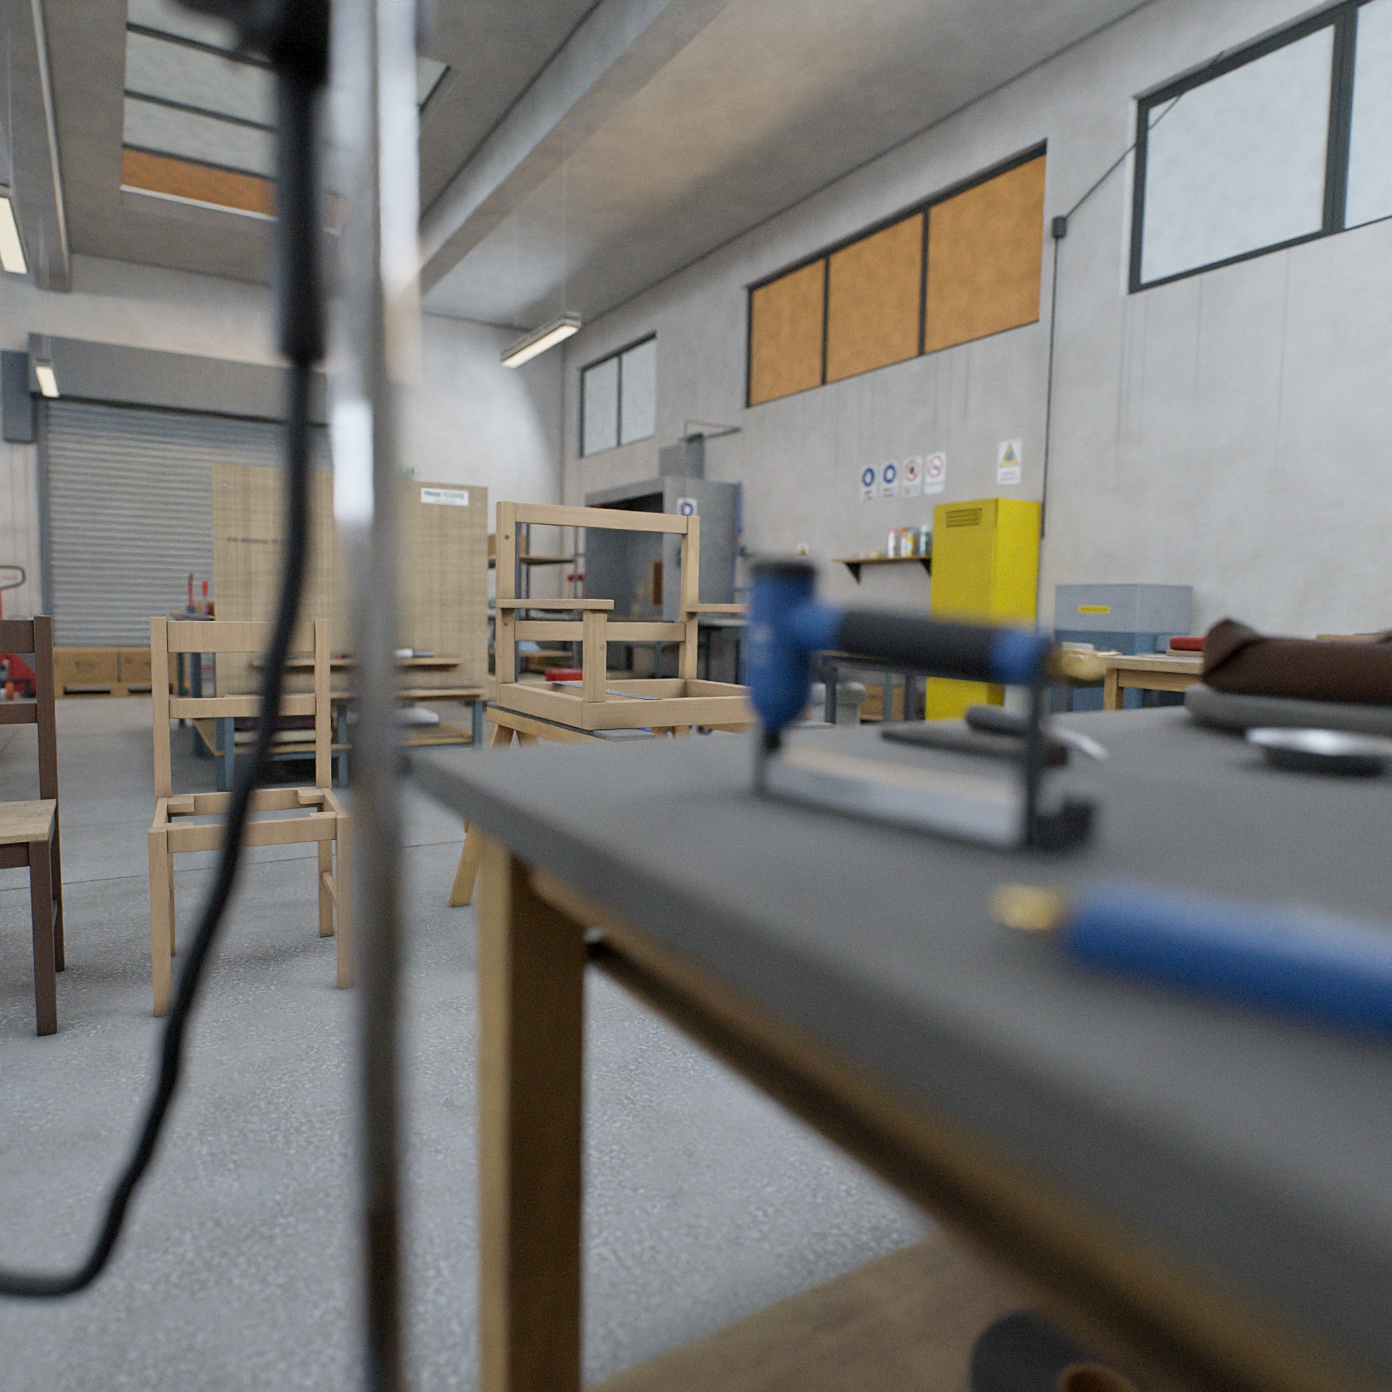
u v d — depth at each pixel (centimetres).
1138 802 63.1
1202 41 538.7
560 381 1299.6
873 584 785.6
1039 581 645.3
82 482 1022.9
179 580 1078.2
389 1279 40.4
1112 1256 31.0
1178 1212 22.6
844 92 673.6
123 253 1012.0
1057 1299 39.5
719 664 942.7
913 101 683.3
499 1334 77.2
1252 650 102.4
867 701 714.9
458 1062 193.9
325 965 244.5
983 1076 27.7
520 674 873.7
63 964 236.4
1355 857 49.2
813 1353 93.1
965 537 641.3
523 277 1066.7
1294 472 504.1
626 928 60.2
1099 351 601.3
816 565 60.9
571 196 854.1
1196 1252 22.3
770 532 905.4
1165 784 70.3
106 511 1035.6
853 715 472.0
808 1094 56.3
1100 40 593.7
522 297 1135.7
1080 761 81.0
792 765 61.4
